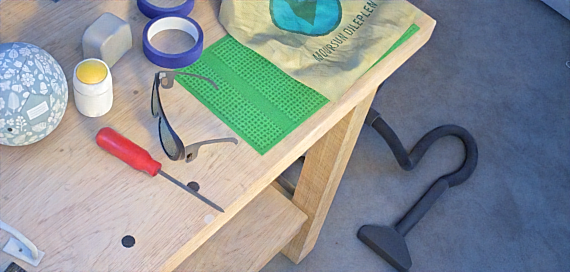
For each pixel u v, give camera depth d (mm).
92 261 947
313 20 1236
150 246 972
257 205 1766
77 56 1130
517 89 2448
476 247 2079
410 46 1255
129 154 1015
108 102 1065
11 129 942
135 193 1013
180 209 1009
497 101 2403
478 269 2040
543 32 2630
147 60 1146
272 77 1161
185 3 1191
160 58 1124
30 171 1006
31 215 969
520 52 2551
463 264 2042
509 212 2163
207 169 1052
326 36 1222
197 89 1126
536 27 2639
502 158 2273
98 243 962
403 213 2107
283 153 1087
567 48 2603
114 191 1009
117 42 1100
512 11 2666
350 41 1214
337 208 2084
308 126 1121
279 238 1725
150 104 1100
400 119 2298
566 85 2497
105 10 1192
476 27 2586
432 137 2235
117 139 1023
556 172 2275
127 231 979
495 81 2453
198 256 1668
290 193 1818
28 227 959
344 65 1169
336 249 2011
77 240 960
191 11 1218
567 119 2408
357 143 2221
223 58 1168
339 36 1223
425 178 2187
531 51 2563
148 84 1120
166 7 1180
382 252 1996
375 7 1256
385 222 2081
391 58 1225
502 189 2207
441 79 2419
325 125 1149
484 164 2249
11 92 923
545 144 2332
